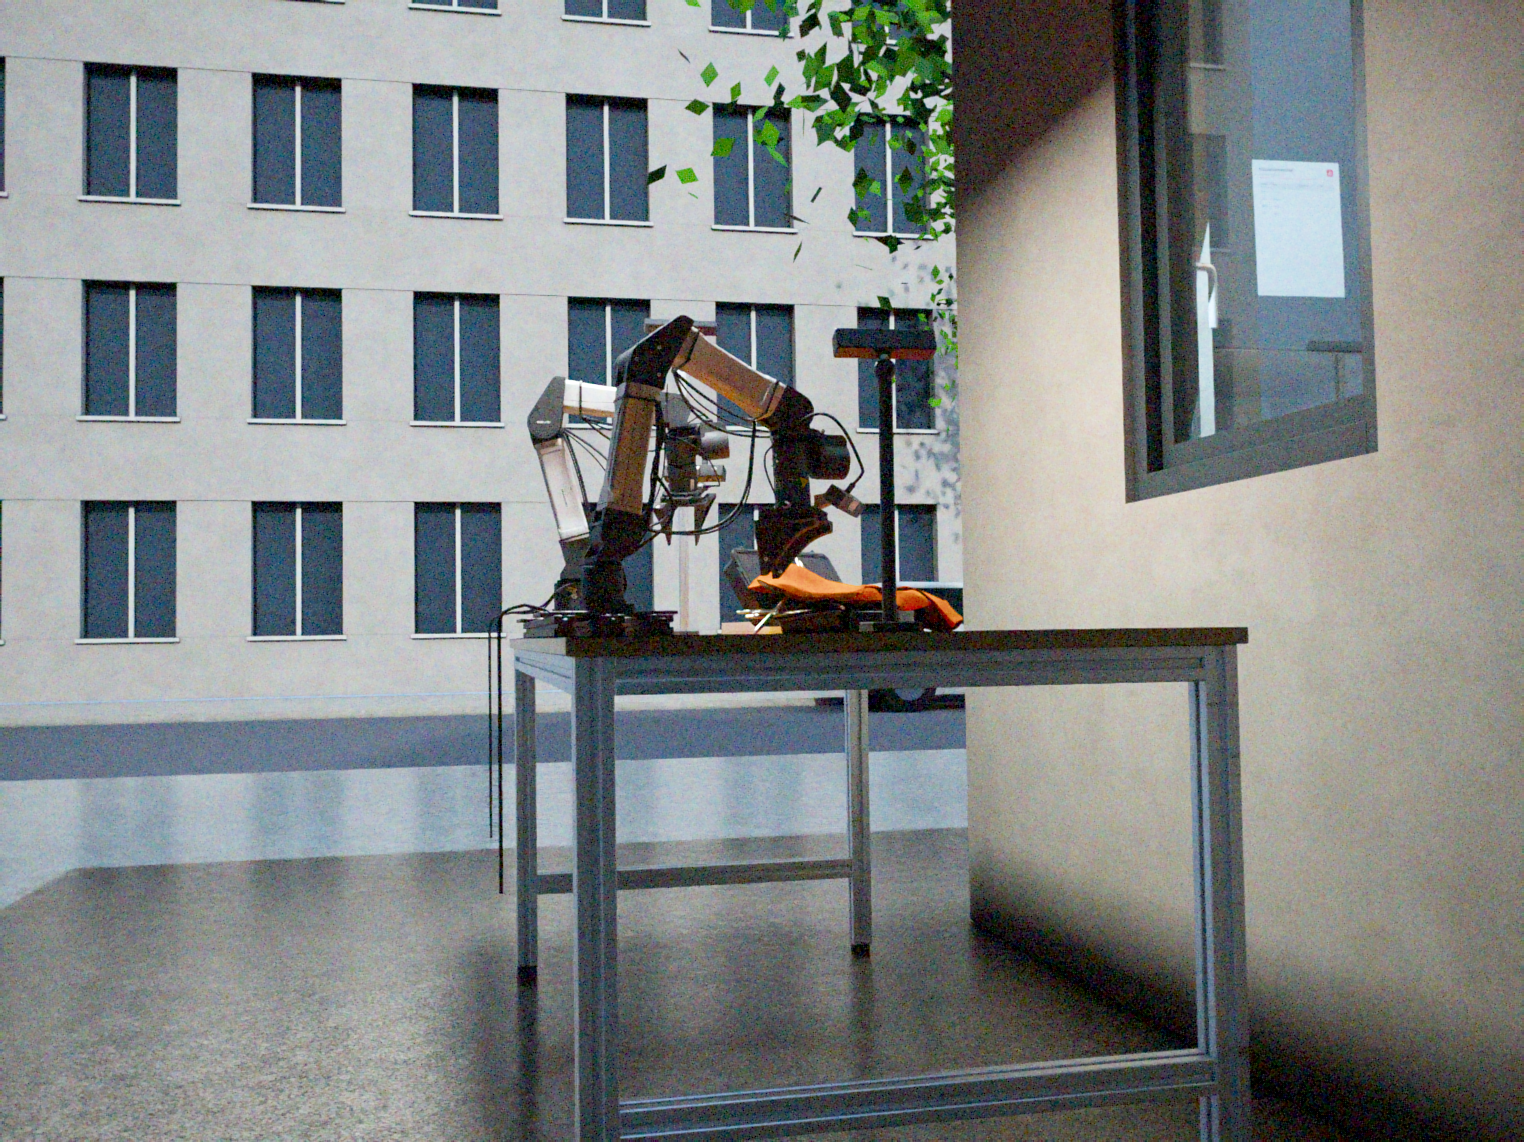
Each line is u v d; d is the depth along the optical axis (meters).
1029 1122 2.173
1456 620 1.876
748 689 1.629
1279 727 2.286
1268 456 2.349
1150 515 2.712
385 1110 2.276
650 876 3.236
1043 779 3.224
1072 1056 2.507
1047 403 3.188
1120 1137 2.103
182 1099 2.347
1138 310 2.798
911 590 2.258
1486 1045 1.826
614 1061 1.577
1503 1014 1.796
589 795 1.584
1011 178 3.389
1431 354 1.921
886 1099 1.642
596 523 2.108
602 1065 1.584
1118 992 2.859
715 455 2.726
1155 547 2.694
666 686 1.608
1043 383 3.210
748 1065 2.484
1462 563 1.864
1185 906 2.590
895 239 8.836
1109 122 2.874
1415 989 1.962
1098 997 2.907
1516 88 1.763
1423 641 1.941
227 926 3.779
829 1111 1.637
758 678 1.632
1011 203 3.390
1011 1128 2.148
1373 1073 2.054
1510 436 1.777
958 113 3.749
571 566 2.660
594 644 1.583
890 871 4.488
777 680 1.637
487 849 5.096
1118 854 2.855
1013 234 3.379
